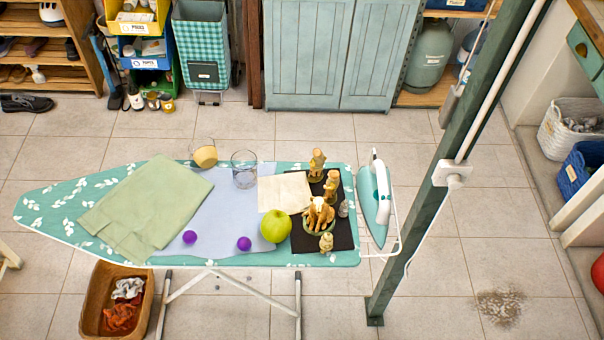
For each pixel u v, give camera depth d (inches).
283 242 52.96
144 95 114.75
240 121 112.57
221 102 114.58
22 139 106.40
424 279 88.93
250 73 107.50
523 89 109.07
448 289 87.85
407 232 59.14
